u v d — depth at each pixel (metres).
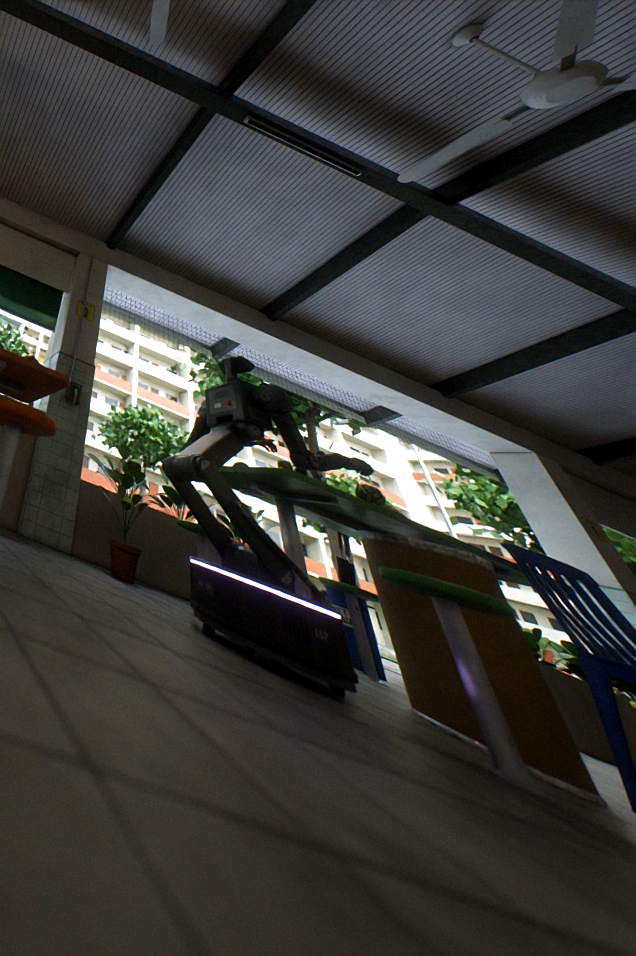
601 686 1.223
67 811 0.266
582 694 2.664
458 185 2.849
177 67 2.731
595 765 1.975
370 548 1.579
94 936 0.191
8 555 1.291
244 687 0.783
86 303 3.424
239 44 2.635
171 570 2.326
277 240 3.668
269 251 3.765
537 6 2.048
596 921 0.400
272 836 0.328
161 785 0.339
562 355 3.570
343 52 2.484
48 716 0.379
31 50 3.088
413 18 2.244
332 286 3.855
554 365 3.847
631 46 2.057
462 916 0.321
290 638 1.082
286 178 3.272
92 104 3.250
